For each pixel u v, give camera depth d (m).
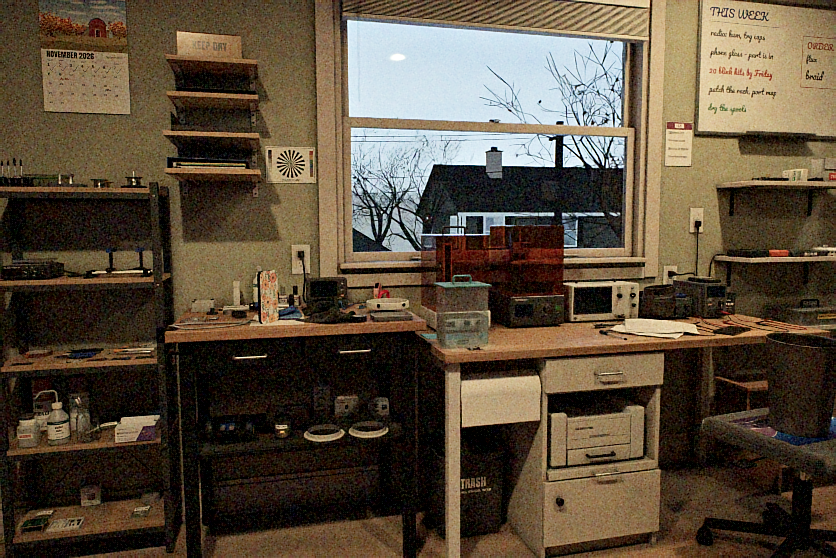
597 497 2.073
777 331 2.241
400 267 2.457
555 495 2.032
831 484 2.665
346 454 2.518
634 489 2.108
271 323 1.927
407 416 2.023
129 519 2.130
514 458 2.262
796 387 1.874
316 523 2.338
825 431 1.890
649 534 2.179
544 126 2.652
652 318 2.515
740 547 2.150
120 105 2.189
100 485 2.250
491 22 2.472
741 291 2.938
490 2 2.459
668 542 2.186
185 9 2.220
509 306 2.333
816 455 1.751
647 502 2.126
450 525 1.966
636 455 2.142
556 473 2.030
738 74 2.817
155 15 2.197
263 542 2.200
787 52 2.873
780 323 2.409
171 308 2.261
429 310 2.340
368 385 2.516
